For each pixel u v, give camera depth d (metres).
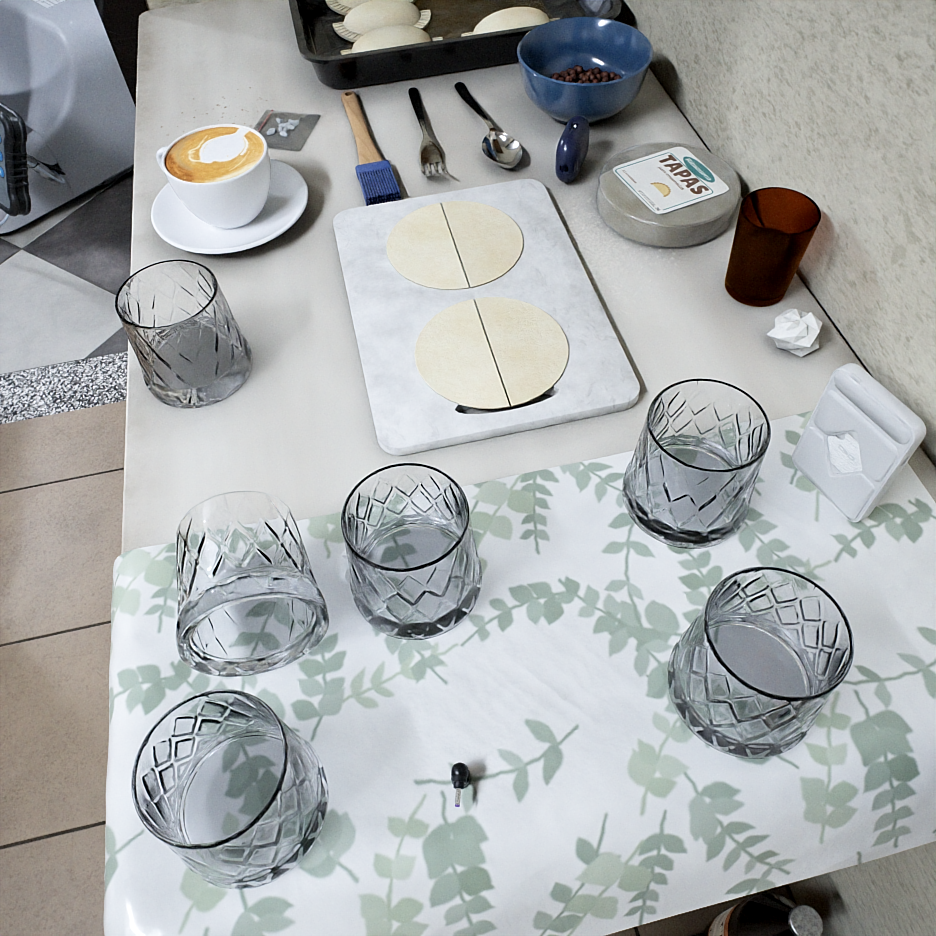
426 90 0.905
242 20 1.021
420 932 0.439
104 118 1.996
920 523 0.550
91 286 1.883
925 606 0.514
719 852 0.455
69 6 1.942
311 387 0.647
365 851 0.439
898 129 0.561
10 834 1.173
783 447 0.592
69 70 1.884
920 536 0.544
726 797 0.451
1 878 1.139
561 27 0.858
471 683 0.496
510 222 0.740
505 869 0.438
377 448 0.608
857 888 0.848
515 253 0.714
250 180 0.713
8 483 1.552
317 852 0.442
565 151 0.755
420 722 0.483
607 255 0.727
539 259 0.711
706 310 0.681
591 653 0.504
